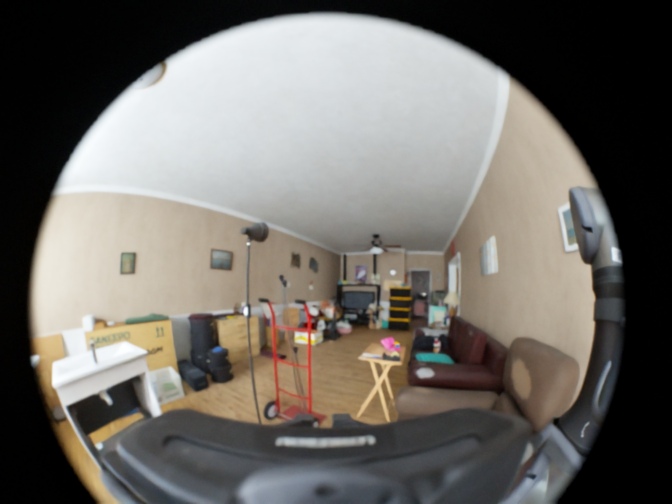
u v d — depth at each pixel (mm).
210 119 758
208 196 2188
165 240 1932
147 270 1750
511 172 676
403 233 4279
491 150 801
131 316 1570
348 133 1212
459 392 916
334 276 7062
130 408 752
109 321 1239
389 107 795
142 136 486
